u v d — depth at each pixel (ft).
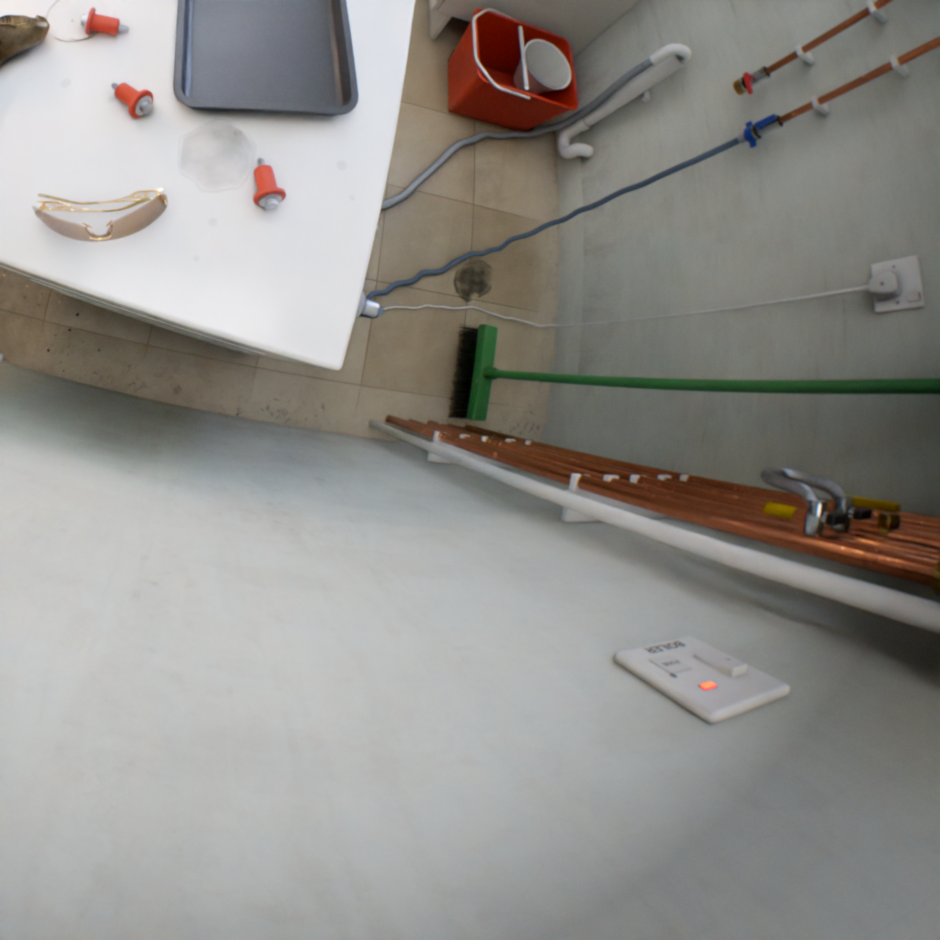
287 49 1.882
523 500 2.101
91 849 0.270
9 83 1.871
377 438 4.091
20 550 0.952
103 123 1.820
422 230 4.565
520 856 0.236
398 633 0.815
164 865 0.262
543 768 0.370
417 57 5.052
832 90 1.560
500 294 4.397
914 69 1.012
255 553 1.216
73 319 4.387
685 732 0.350
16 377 3.565
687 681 0.448
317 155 1.783
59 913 0.189
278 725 0.518
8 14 1.778
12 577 0.825
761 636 0.528
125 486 1.624
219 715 0.532
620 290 3.468
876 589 0.364
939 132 0.901
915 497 0.765
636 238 3.371
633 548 1.278
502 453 2.360
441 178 4.697
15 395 2.838
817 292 1.612
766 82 2.086
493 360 3.910
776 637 0.503
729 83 2.433
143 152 1.790
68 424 2.428
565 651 0.680
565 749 0.397
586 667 0.606
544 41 4.155
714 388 1.927
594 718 0.451
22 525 1.089
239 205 1.738
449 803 0.340
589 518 1.660
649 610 0.791
